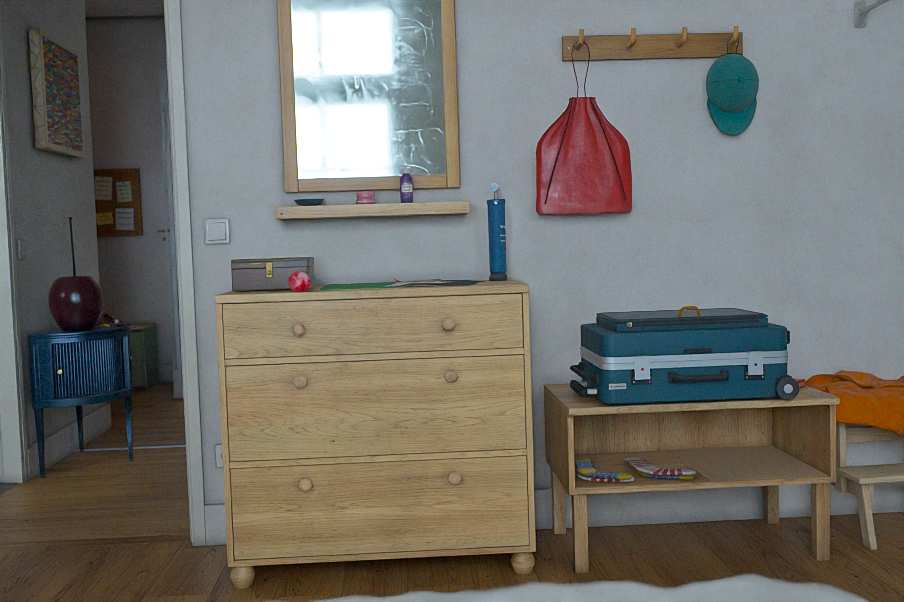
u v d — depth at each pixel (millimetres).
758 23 3217
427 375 2768
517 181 3204
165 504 3746
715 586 1080
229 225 3161
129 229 7153
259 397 2746
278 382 2746
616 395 2743
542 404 3252
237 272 2860
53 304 4267
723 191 3244
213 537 3200
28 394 4299
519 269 3221
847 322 3293
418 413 2773
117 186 7130
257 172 3156
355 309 2746
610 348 2737
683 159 3230
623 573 2809
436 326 2762
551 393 3061
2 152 4088
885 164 3269
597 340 2805
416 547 2796
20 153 4306
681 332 2744
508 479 2799
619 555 2969
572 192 3124
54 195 4714
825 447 2858
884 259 3288
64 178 4865
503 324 2772
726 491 3286
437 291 2750
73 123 4844
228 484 2755
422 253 3201
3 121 4104
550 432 3112
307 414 2756
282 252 3175
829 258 3277
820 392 2881
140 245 7177
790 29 3224
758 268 3266
